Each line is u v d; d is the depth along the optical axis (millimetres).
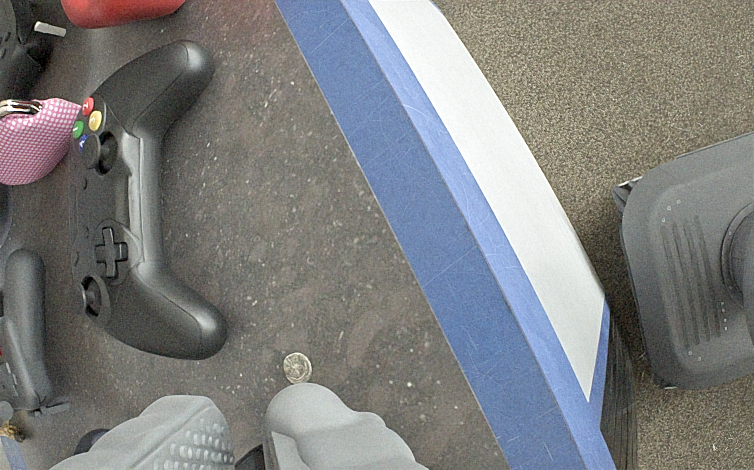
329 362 211
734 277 680
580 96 1006
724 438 839
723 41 842
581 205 1011
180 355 218
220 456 116
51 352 328
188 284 249
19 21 299
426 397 191
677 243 746
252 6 230
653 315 791
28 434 371
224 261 237
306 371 214
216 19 241
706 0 851
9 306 290
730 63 838
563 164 1027
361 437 94
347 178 206
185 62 218
